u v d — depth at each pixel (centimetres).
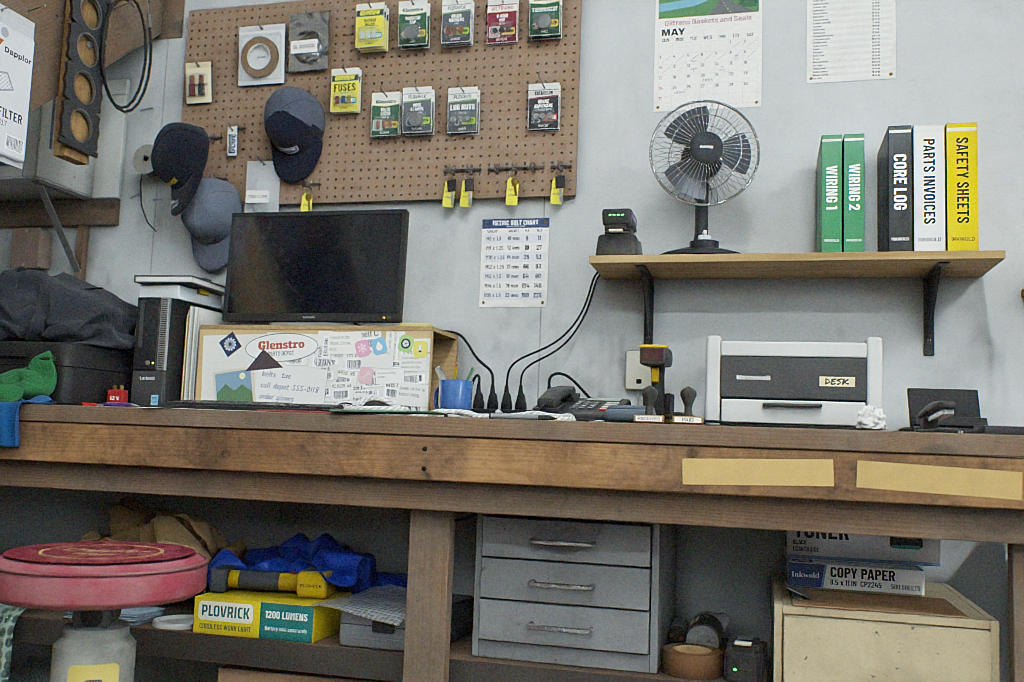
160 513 245.1
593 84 261.8
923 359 233.1
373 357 244.0
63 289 246.4
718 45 254.0
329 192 275.6
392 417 195.8
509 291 261.3
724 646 227.1
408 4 270.3
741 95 251.0
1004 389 227.8
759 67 250.6
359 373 244.5
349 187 274.2
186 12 297.6
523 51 265.2
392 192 270.6
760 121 249.2
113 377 252.6
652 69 258.0
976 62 237.4
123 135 297.3
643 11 260.4
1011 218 231.5
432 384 260.7
